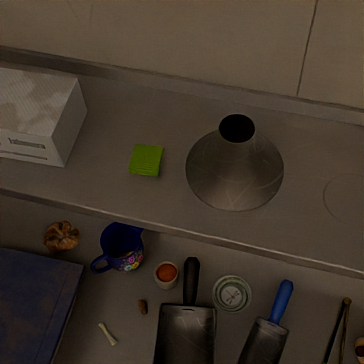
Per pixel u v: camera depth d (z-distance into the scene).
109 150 0.805
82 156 0.801
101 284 1.254
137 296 1.233
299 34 0.709
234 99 0.839
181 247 1.298
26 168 0.794
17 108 0.756
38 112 0.750
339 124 0.812
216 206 0.734
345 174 0.761
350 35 0.687
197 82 0.835
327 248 0.697
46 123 0.738
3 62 0.924
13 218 1.367
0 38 0.895
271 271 1.252
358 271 0.678
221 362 1.141
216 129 0.818
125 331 1.188
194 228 0.723
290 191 0.749
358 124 0.807
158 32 0.779
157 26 0.770
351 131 0.803
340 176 0.759
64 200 0.759
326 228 0.714
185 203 0.746
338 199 0.738
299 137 0.802
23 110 0.753
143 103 0.855
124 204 0.750
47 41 0.867
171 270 1.219
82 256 1.297
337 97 0.788
